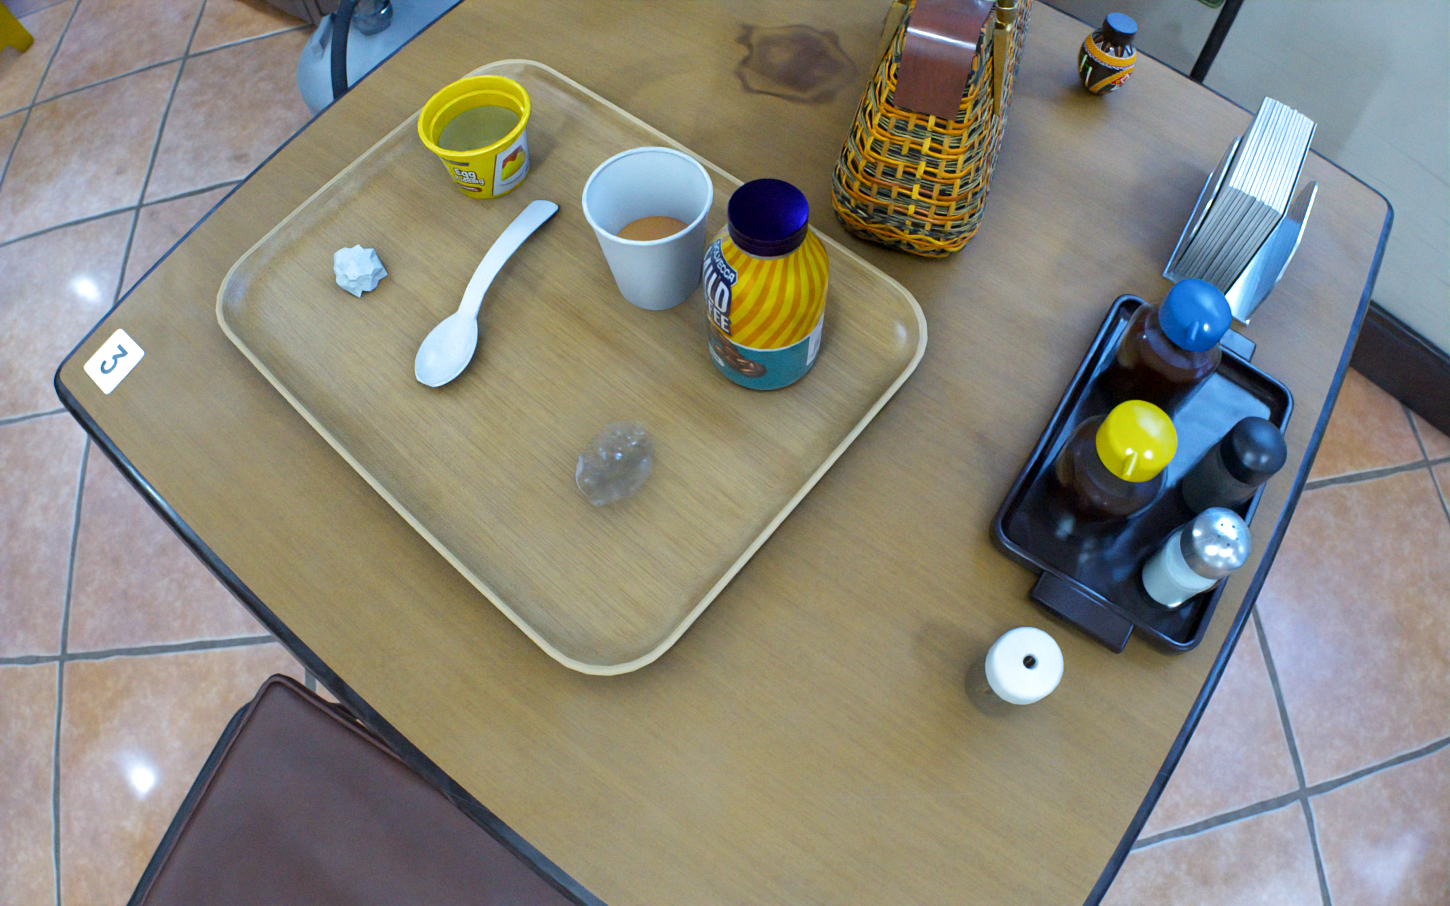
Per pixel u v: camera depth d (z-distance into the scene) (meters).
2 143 1.646
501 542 0.493
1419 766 1.098
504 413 0.526
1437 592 1.209
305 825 0.658
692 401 0.529
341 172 0.590
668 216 0.553
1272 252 0.572
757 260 0.433
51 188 1.572
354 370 0.539
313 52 0.826
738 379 0.517
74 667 1.165
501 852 0.658
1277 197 0.484
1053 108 0.637
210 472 0.515
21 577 1.222
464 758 0.448
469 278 0.567
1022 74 0.652
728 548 0.490
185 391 0.539
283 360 0.541
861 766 0.448
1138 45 1.218
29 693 1.145
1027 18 0.596
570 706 0.461
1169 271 0.567
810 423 0.523
